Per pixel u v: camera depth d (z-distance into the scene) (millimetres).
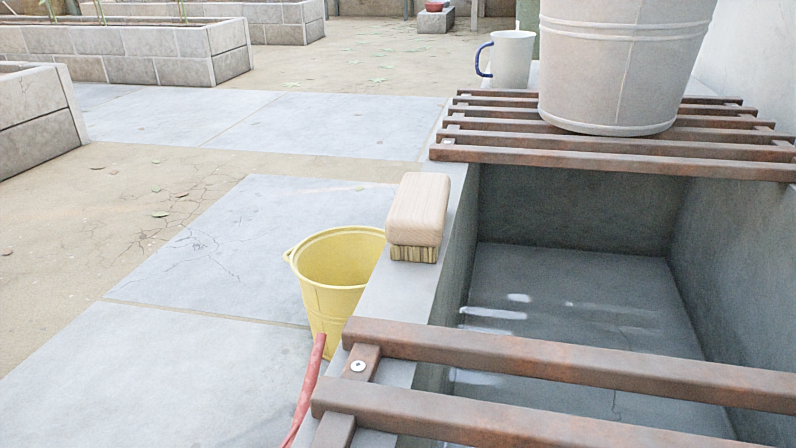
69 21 3840
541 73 760
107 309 1229
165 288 1301
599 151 698
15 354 1097
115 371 1045
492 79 1031
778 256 613
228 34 3366
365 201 1729
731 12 1057
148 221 1633
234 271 1365
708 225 826
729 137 714
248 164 2056
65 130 2194
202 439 894
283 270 1364
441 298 485
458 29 5357
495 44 993
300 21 4513
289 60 4013
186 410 952
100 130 2493
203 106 2847
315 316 995
